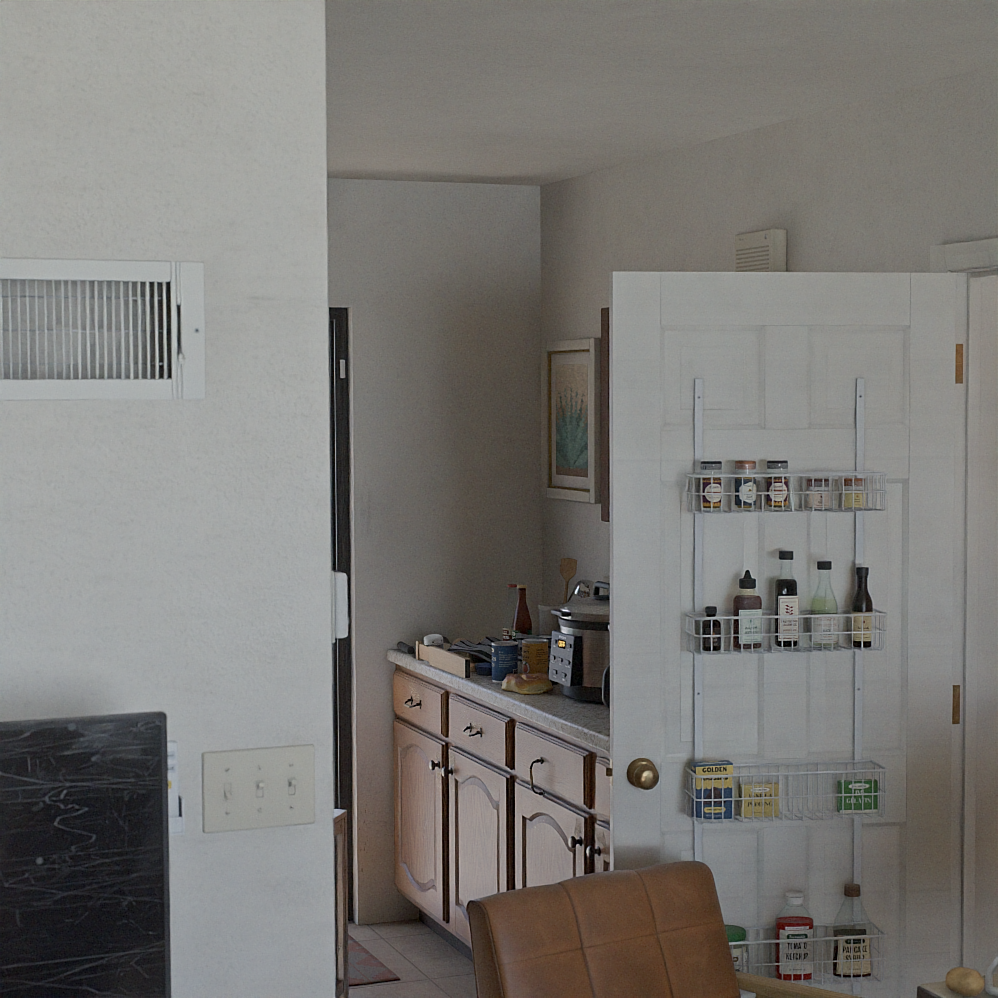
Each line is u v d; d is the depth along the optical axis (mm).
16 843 2321
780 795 4170
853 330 4144
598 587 5268
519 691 5296
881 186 4457
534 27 3598
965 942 4297
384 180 6184
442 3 3371
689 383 4091
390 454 6241
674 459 4093
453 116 4759
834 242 4657
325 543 2696
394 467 6248
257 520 2658
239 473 2645
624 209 5771
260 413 2652
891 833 4221
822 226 4707
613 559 4086
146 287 2583
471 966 5827
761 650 4088
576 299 6125
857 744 4182
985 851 4317
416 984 5653
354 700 6256
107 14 2547
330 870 2724
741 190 5087
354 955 5929
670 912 3839
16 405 2531
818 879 4201
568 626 5142
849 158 4583
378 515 6237
